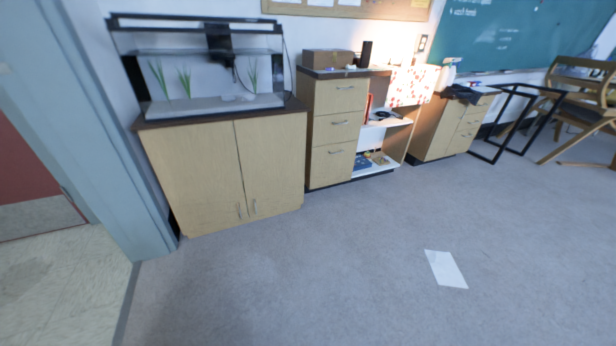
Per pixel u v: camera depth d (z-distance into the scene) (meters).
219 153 1.036
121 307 0.963
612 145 2.535
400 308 0.987
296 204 1.438
